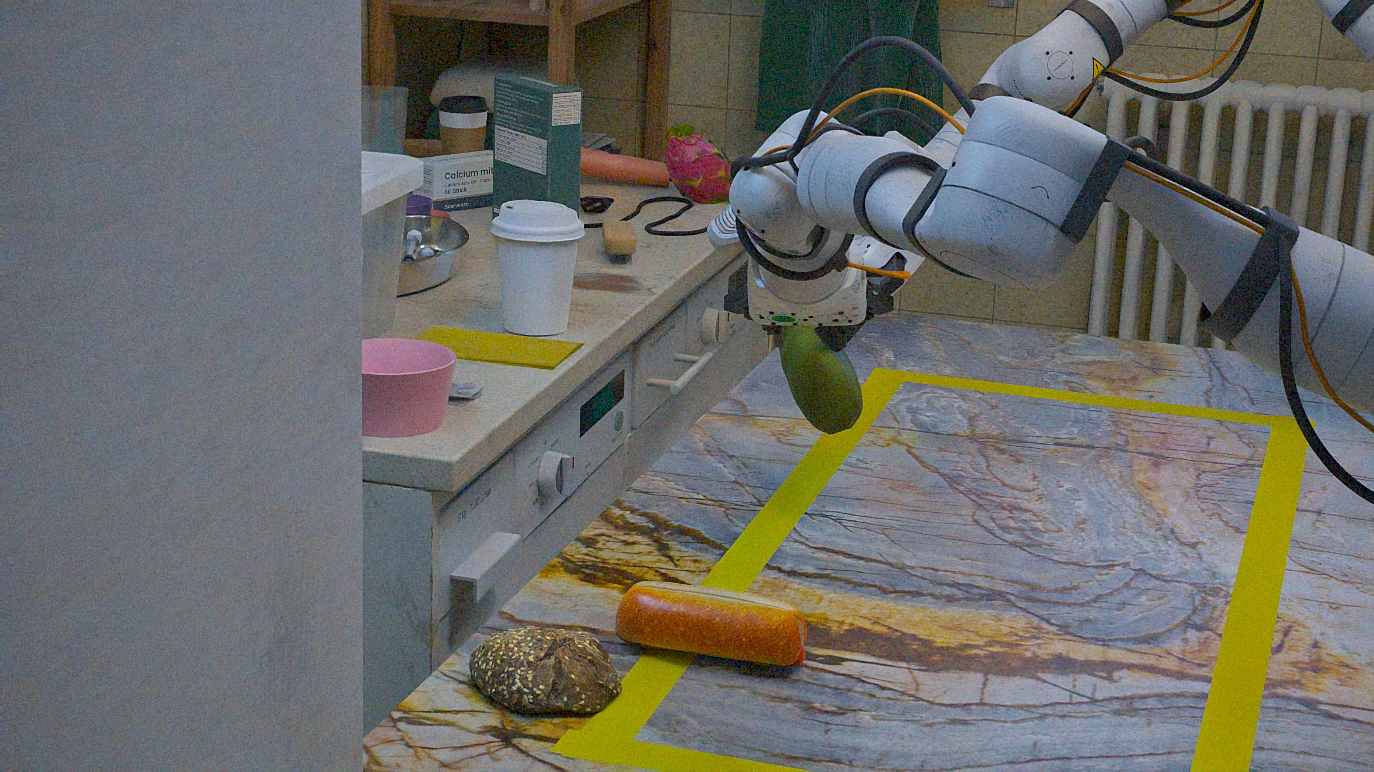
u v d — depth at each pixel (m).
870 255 2.072
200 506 0.783
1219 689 1.759
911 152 1.553
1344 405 1.408
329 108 0.860
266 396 0.829
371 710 2.012
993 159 1.393
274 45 0.804
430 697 1.691
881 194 1.521
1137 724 1.692
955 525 2.093
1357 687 1.773
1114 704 1.725
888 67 3.444
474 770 1.578
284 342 0.841
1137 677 1.775
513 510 2.204
